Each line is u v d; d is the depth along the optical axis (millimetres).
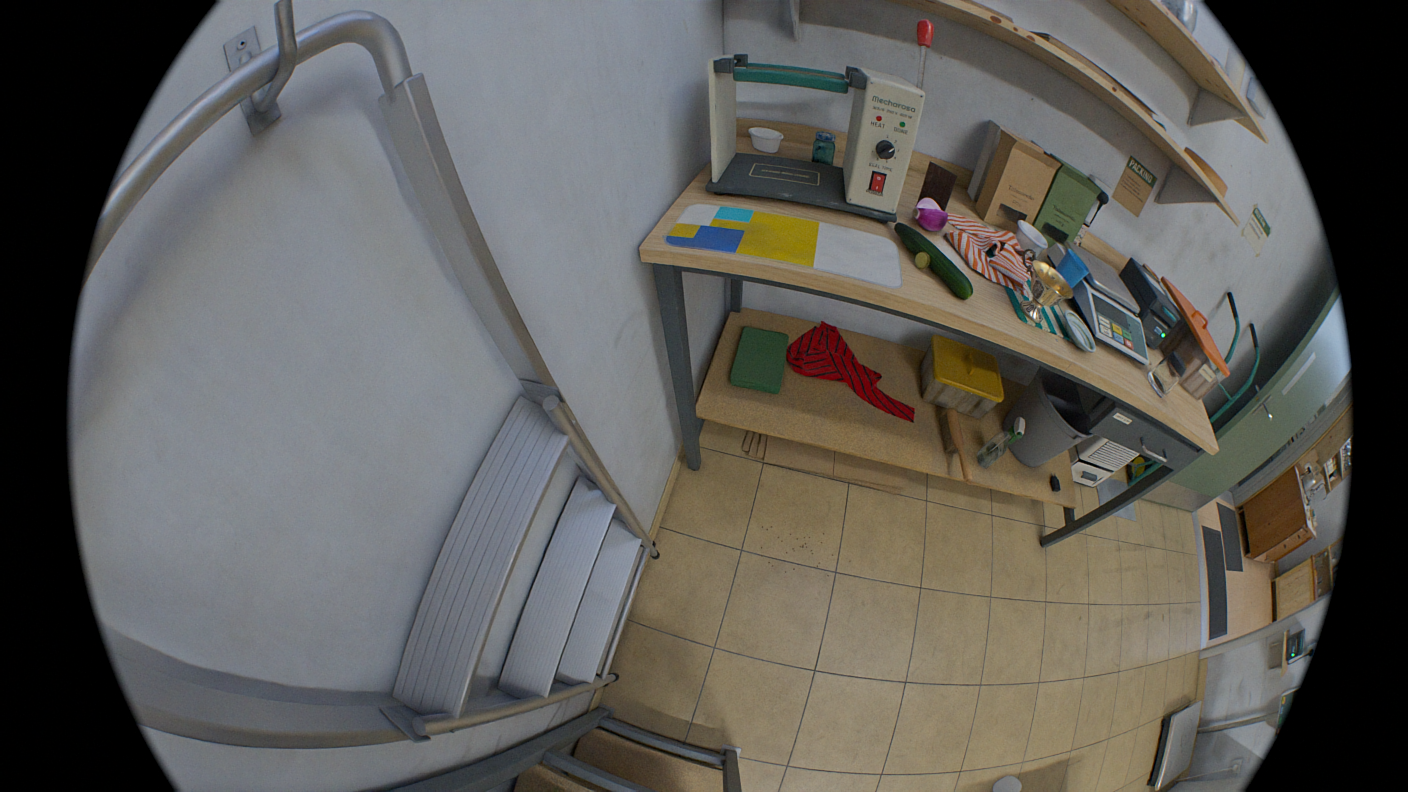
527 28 204
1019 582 1035
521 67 230
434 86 160
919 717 848
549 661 464
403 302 227
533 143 302
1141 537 996
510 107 248
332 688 155
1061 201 533
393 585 251
